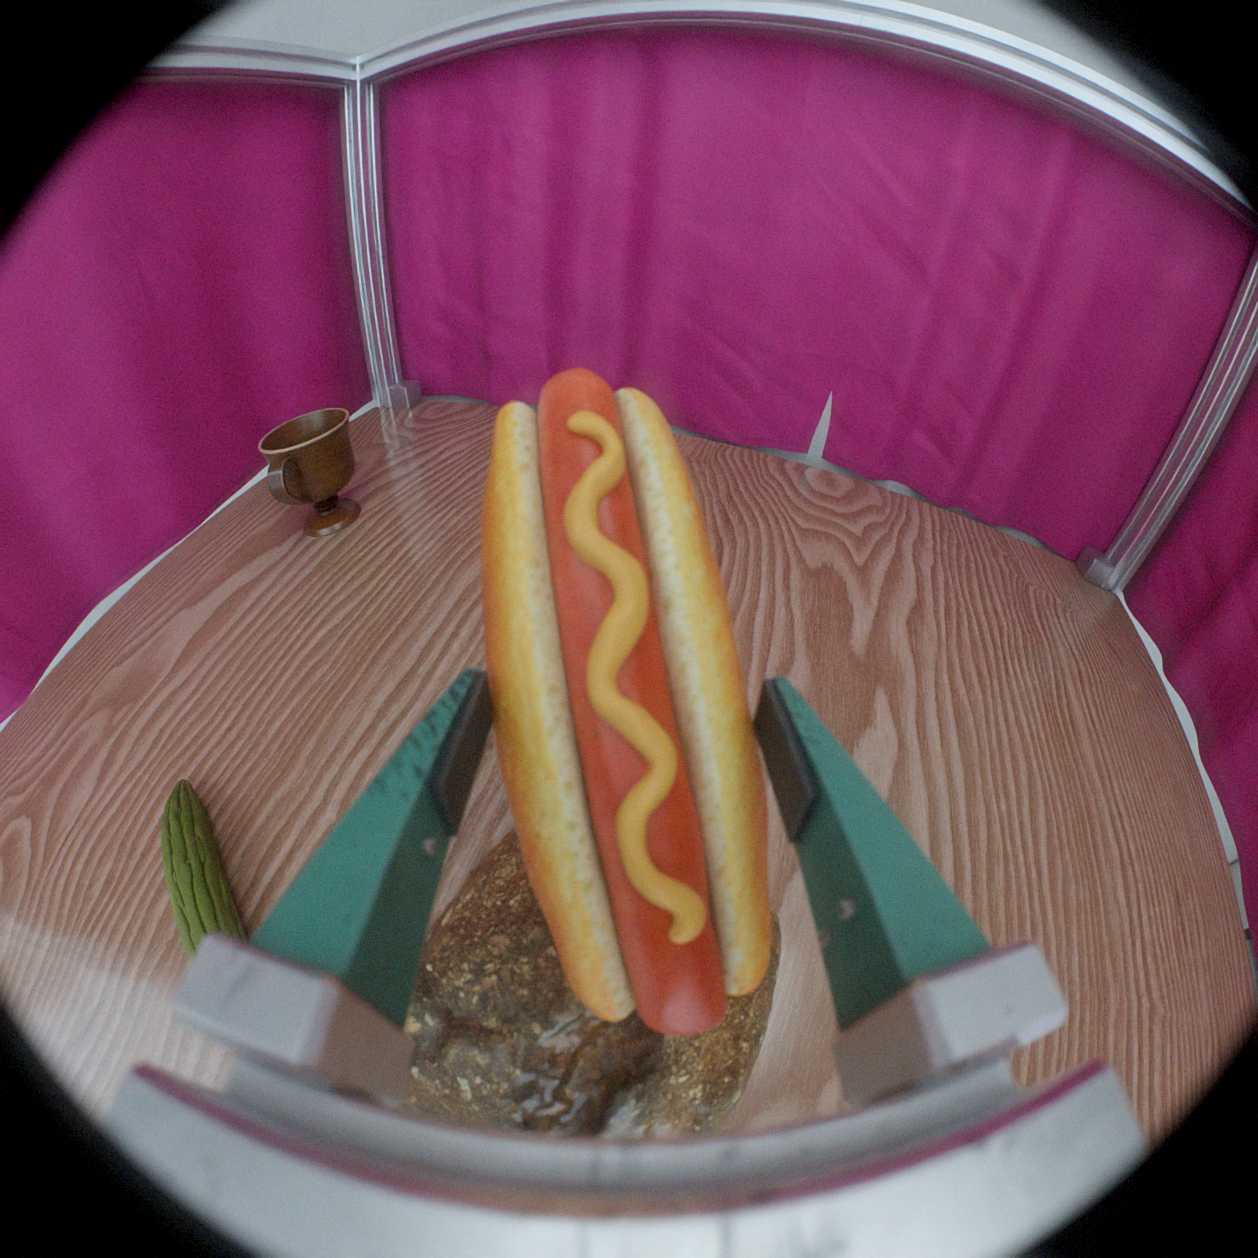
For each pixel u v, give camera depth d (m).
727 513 0.460
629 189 0.406
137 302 0.237
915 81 0.218
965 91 0.200
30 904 0.114
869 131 0.278
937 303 0.380
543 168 0.397
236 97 0.196
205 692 0.266
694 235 0.423
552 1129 0.091
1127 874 0.196
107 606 1.339
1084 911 0.186
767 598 0.376
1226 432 0.247
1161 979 0.135
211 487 0.424
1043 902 0.196
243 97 0.202
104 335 0.218
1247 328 0.165
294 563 0.374
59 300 0.158
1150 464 0.353
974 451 0.471
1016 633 0.371
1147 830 0.217
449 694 0.083
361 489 0.466
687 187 0.381
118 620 0.302
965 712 0.304
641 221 0.427
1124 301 0.268
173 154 0.180
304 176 0.339
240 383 0.423
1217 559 0.280
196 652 0.290
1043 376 0.374
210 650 0.294
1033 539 0.523
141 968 0.127
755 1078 0.148
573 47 0.272
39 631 0.235
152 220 0.205
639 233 0.439
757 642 0.342
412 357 0.633
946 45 0.155
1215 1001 0.105
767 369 0.507
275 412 0.498
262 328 0.419
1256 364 0.184
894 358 0.445
